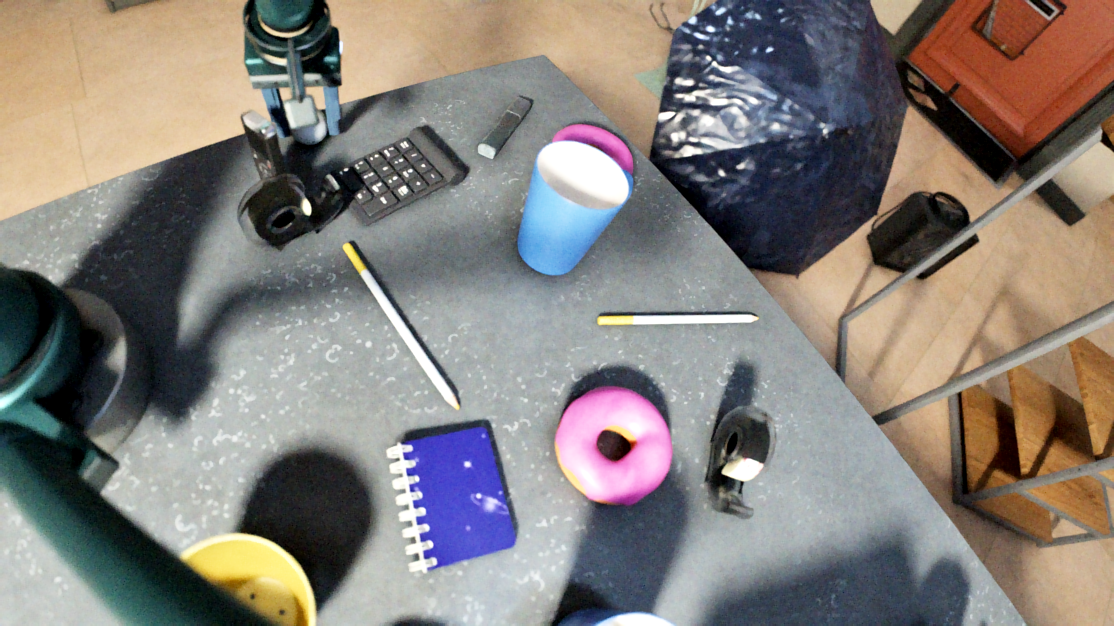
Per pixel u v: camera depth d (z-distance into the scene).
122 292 0.394
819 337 1.605
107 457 0.262
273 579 0.318
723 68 1.330
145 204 0.441
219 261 0.431
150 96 1.482
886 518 0.453
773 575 0.402
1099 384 1.156
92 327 0.330
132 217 0.431
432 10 2.051
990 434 1.499
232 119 1.506
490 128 0.595
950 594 0.425
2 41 1.465
